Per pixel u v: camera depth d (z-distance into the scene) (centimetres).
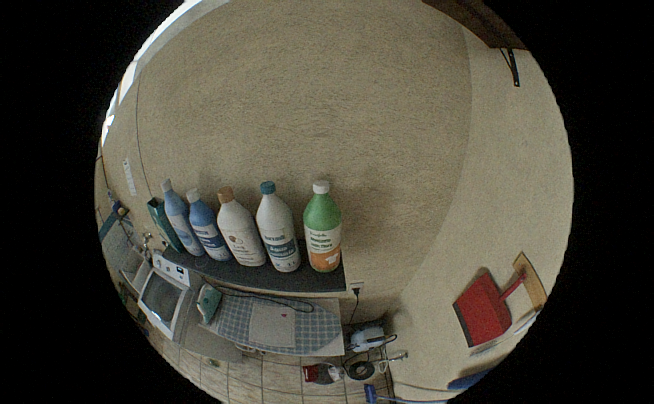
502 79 15.2
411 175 44.9
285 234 34.2
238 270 38.1
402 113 36.0
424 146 40.6
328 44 26.4
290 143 38.1
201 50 19.3
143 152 28.5
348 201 47.4
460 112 35.2
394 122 37.2
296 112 34.6
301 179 43.0
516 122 16.5
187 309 41.8
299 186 43.9
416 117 36.5
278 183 43.0
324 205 32.7
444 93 32.6
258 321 56.6
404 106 35.1
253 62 26.5
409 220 53.5
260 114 33.7
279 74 29.4
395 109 35.5
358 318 109.8
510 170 22.5
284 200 45.7
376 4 18.6
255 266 40.7
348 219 50.6
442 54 25.9
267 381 45.3
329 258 37.8
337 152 40.2
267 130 35.9
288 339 50.3
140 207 40.7
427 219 54.5
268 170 40.9
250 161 39.2
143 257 54.6
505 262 20.8
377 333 75.6
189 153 34.9
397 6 18.1
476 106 31.4
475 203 38.6
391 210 50.4
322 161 41.1
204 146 35.0
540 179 10.8
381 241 57.2
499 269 22.4
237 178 41.1
